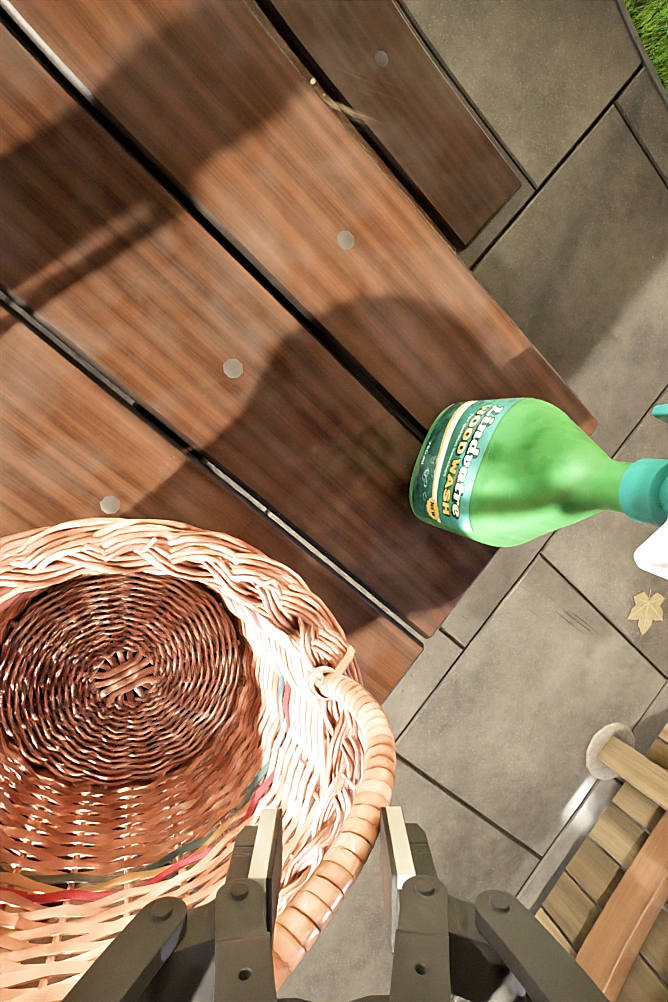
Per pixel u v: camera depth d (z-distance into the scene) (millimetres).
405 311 467
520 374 508
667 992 1276
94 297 394
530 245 1352
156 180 399
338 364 454
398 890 163
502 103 1289
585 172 1376
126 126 388
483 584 1420
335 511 468
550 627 1500
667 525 266
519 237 1341
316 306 443
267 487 447
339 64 729
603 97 1368
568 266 1391
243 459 439
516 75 1292
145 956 136
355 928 1417
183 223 407
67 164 380
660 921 1335
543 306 1382
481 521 384
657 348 1505
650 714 1650
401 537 489
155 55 390
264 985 123
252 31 407
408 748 1406
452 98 781
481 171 807
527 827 1554
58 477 400
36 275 382
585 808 1611
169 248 406
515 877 1561
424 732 1416
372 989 1452
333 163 435
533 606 1475
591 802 1616
